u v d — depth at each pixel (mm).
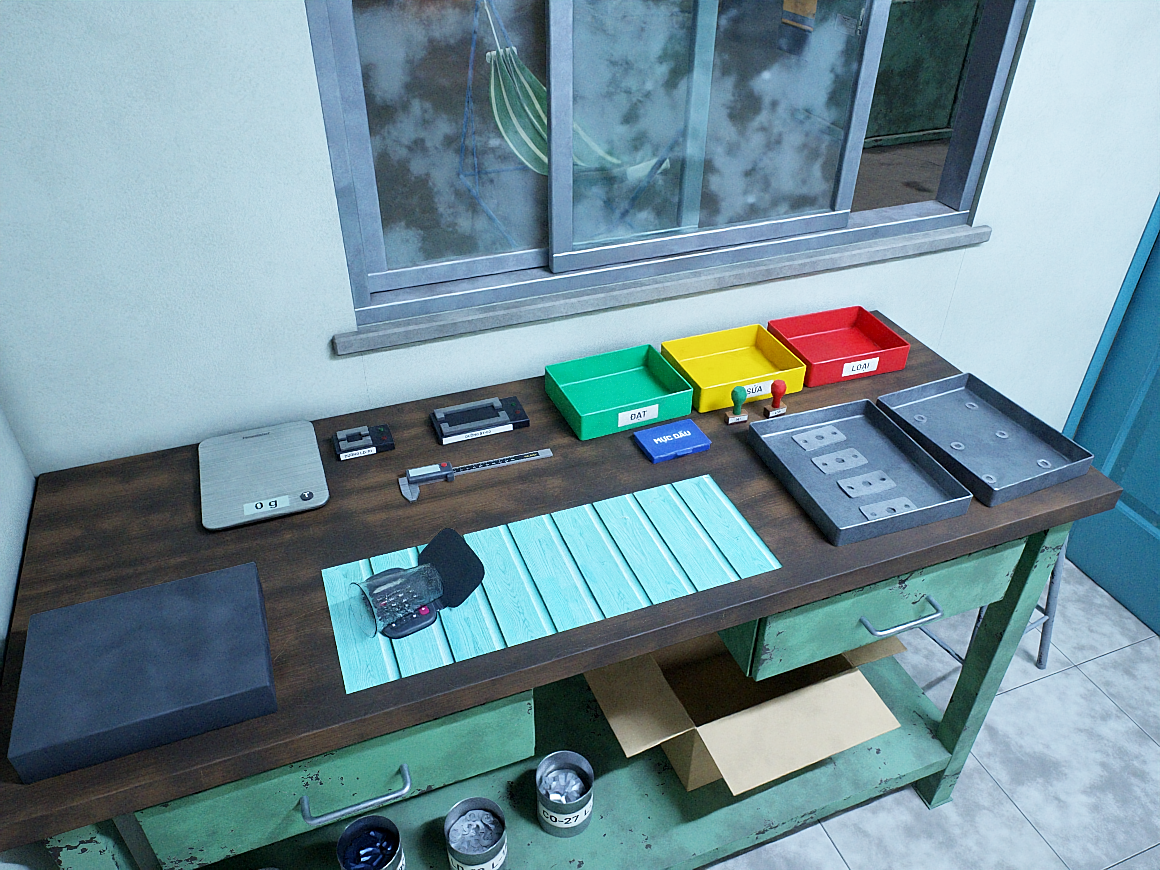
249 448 1327
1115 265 1954
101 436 1307
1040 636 2172
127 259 1182
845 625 1284
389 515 1234
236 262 1238
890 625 1332
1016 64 1551
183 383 1308
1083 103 1654
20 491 1229
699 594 1119
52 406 1255
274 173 1190
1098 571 2305
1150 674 2081
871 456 1352
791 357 1514
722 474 1318
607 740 1712
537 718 1751
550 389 1464
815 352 1606
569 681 1825
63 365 1229
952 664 2098
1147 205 1882
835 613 1256
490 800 1489
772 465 1318
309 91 1149
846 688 1584
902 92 5132
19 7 990
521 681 1030
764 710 1542
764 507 1258
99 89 1062
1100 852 1726
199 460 1302
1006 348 1975
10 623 1086
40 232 1125
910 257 1711
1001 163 1662
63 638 985
